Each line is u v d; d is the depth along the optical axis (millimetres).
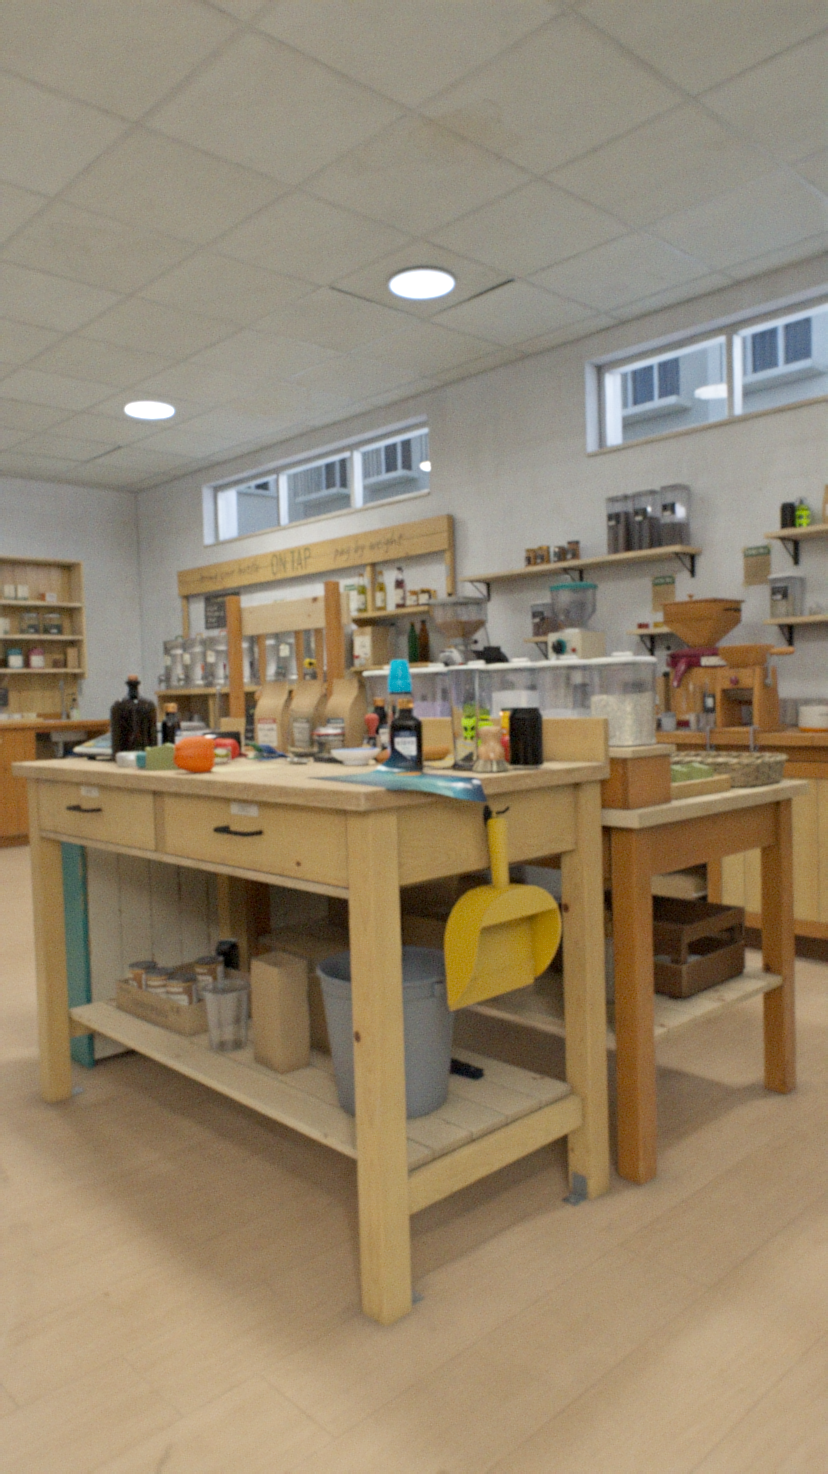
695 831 2208
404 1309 1645
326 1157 2221
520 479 5374
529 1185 2069
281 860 1769
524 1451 1346
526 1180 2090
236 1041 2328
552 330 4919
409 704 1896
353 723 2405
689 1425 1385
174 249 3912
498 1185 2073
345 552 6359
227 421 6362
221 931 2961
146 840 2126
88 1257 1849
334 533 6543
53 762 2545
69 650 7903
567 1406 1428
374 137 3165
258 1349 1574
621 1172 2083
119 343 4921
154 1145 2307
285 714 2608
